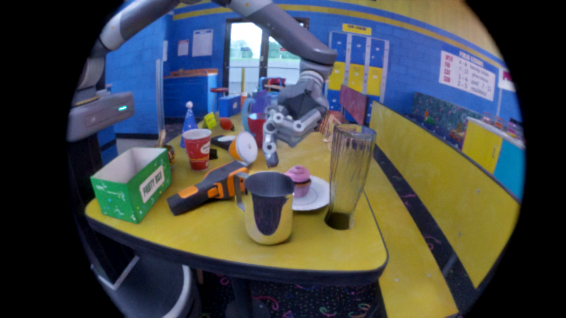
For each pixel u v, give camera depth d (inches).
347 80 161.43
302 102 18.39
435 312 18.82
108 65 101.93
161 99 114.39
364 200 22.27
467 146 78.86
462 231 21.59
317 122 18.95
